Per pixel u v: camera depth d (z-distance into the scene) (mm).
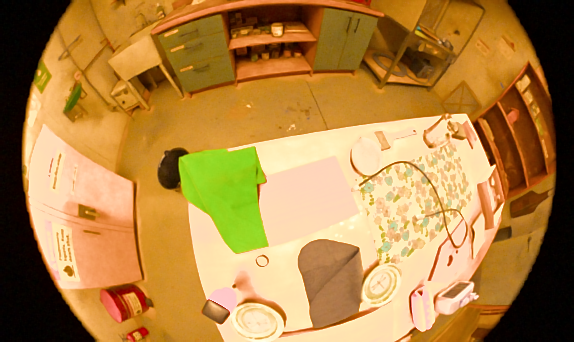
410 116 1565
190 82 1288
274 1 806
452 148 365
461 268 200
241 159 309
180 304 690
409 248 246
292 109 1461
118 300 328
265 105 1466
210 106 1442
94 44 470
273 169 309
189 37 884
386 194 296
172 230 952
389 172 317
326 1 847
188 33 822
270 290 215
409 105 1648
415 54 2033
